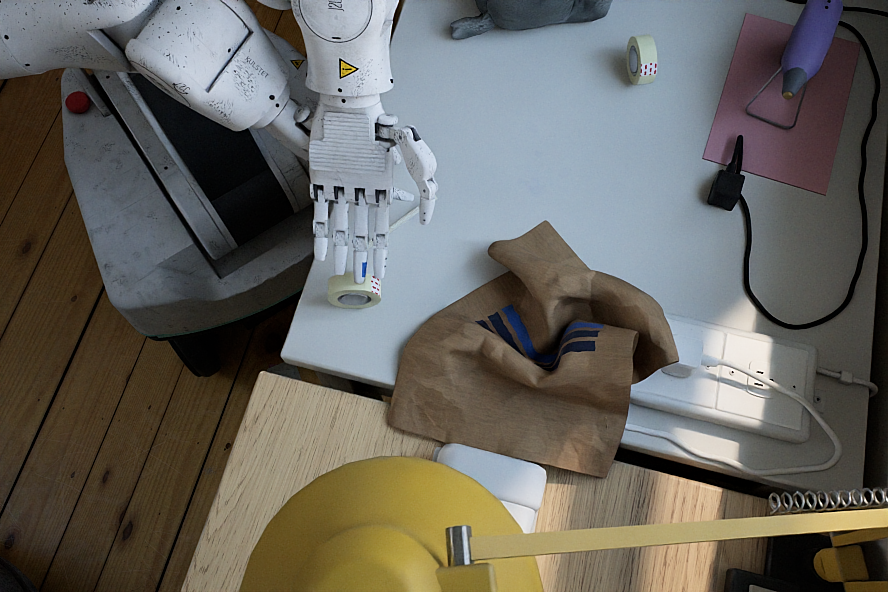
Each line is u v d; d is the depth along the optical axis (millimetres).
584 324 766
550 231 862
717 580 745
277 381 823
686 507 770
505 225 868
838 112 911
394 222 872
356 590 269
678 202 875
